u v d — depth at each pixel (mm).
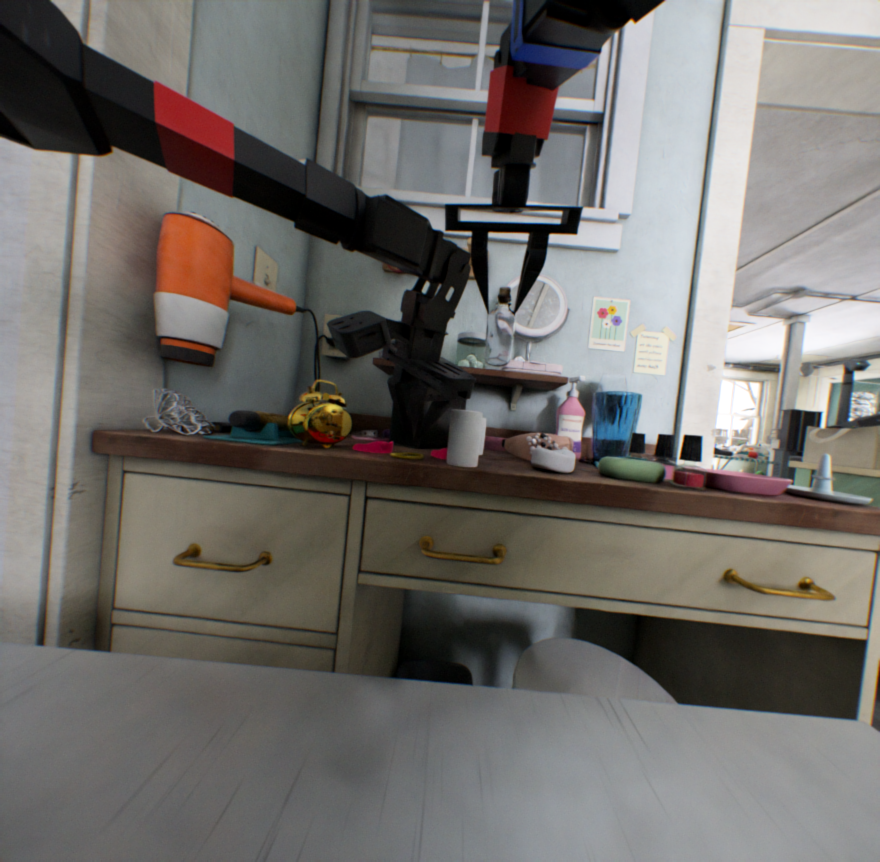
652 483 396
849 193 1506
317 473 357
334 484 377
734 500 349
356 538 378
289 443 418
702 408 781
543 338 762
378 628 533
